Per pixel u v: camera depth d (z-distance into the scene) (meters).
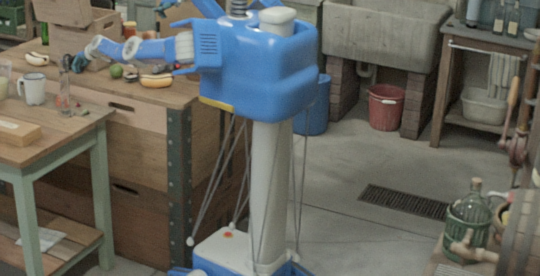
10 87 3.108
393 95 4.953
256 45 2.259
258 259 2.675
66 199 3.340
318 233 3.609
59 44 3.185
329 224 3.695
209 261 2.766
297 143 4.592
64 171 3.273
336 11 4.569
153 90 2.967
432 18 4.817
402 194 4.020
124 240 3.261
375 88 4.933
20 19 6.206
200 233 3.237
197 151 3.038
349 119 5.011
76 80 3.043
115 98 2.964
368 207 3.870
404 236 3.613
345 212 3.810
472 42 4.270
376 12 4.455
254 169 2.536
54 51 3.215
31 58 3.194
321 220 3.728
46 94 3.044
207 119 3.059
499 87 4.190
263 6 2.573
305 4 4.670
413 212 4.053
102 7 3.335
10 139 2.557
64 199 3.347
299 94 2.379
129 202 3.152
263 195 2.554
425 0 4.866
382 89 4.957
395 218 3.772
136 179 3.081
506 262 1.721
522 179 2.571
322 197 3.951
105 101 2.996
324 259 3.394
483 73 4.886
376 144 4.637
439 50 4.610
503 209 3.098
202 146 3.071
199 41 2.235
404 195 4.010
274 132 2.451
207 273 2.796
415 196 4.004
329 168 4.285
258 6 2.581
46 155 2.633
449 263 2.692
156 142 2.953
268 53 2.246
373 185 4.104
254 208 2.598
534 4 4.477
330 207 3.853
